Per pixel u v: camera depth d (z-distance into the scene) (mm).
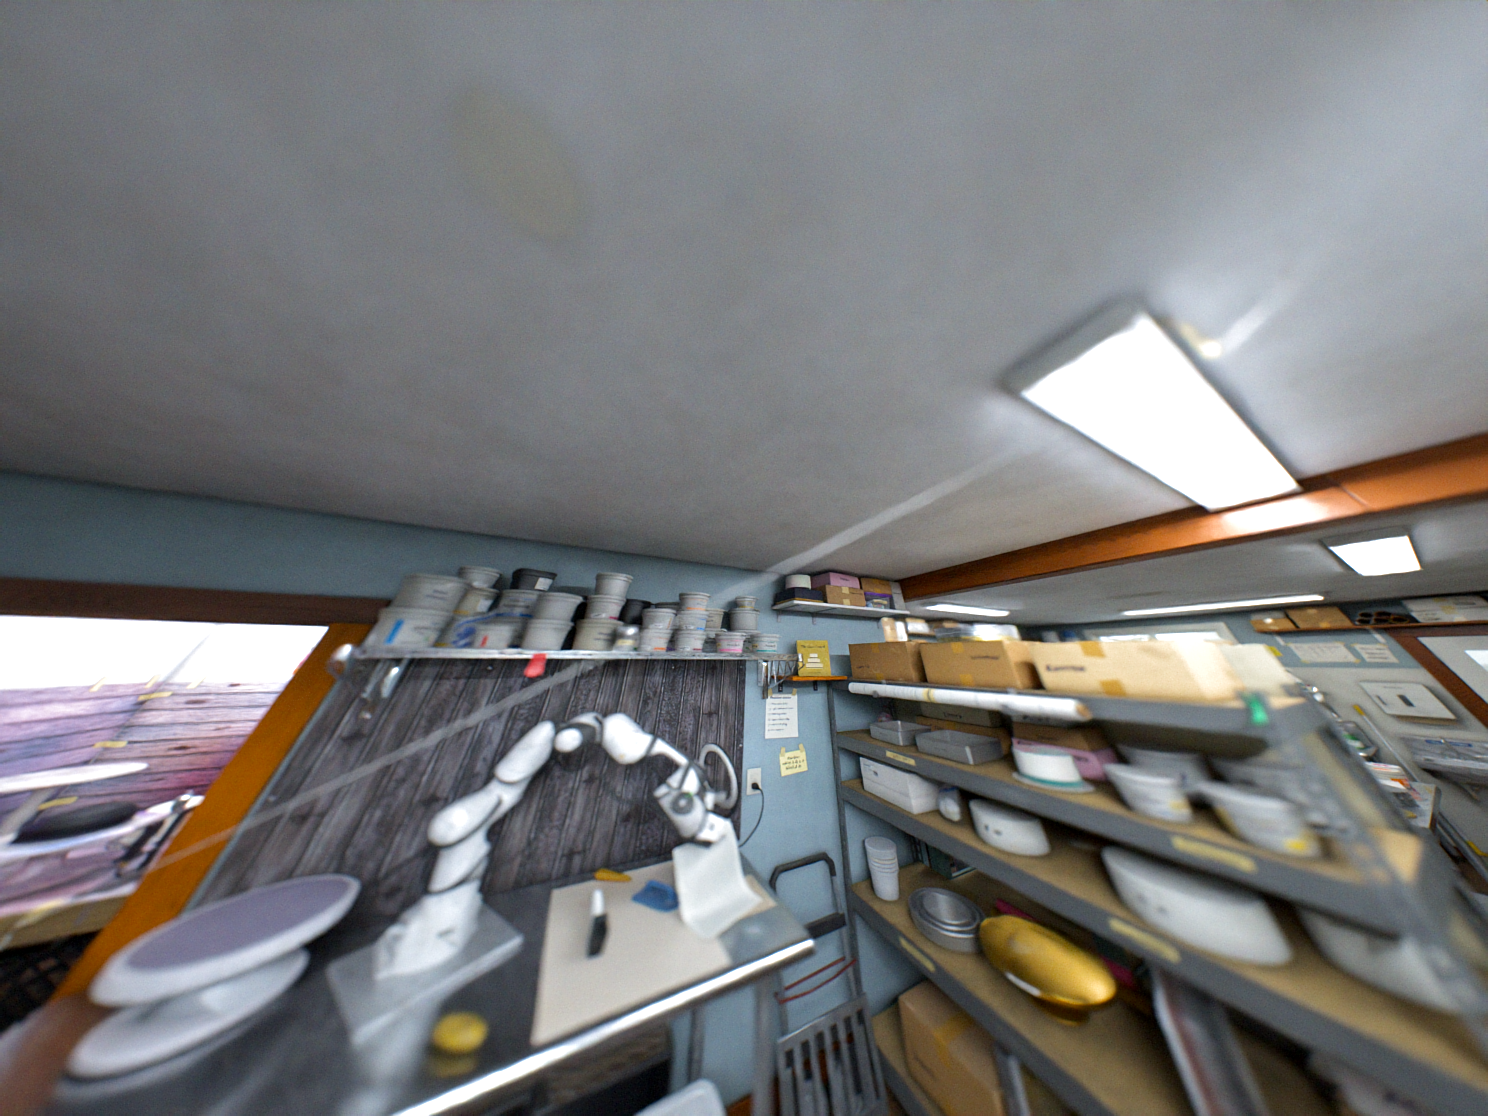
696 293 504
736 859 1046
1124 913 776
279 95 328
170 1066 571
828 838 1493
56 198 403
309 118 342
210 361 623
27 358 619
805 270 473
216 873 832
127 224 427
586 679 1378
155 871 794
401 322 549
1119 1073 774
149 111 338
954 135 351
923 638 4246
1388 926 534
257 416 764
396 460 931
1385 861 546
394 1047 600
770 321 545
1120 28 291
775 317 538
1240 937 668
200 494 1130
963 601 3062
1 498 965
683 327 555
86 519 1014
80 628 1137
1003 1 280
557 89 324
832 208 408
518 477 1015
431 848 813
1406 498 865
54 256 461
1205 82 318
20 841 877
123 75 317
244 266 472
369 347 594
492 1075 563
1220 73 313
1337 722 2940
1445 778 2423
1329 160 367
